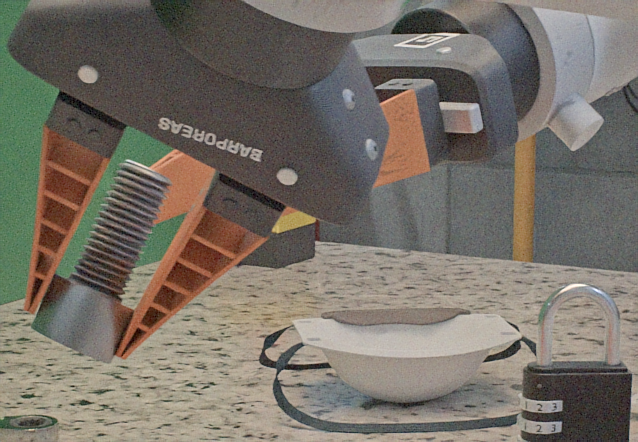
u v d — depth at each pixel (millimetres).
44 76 456
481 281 1376
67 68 452
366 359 958
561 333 1181
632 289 1342
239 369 1075
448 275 1403
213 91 446
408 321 1032
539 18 641
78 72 451
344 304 1282
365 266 1443
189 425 943
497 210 2998
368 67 618
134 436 920
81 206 494
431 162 589
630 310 1260
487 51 596
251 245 487
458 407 984
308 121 446
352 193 462
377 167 468
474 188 3015
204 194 490
